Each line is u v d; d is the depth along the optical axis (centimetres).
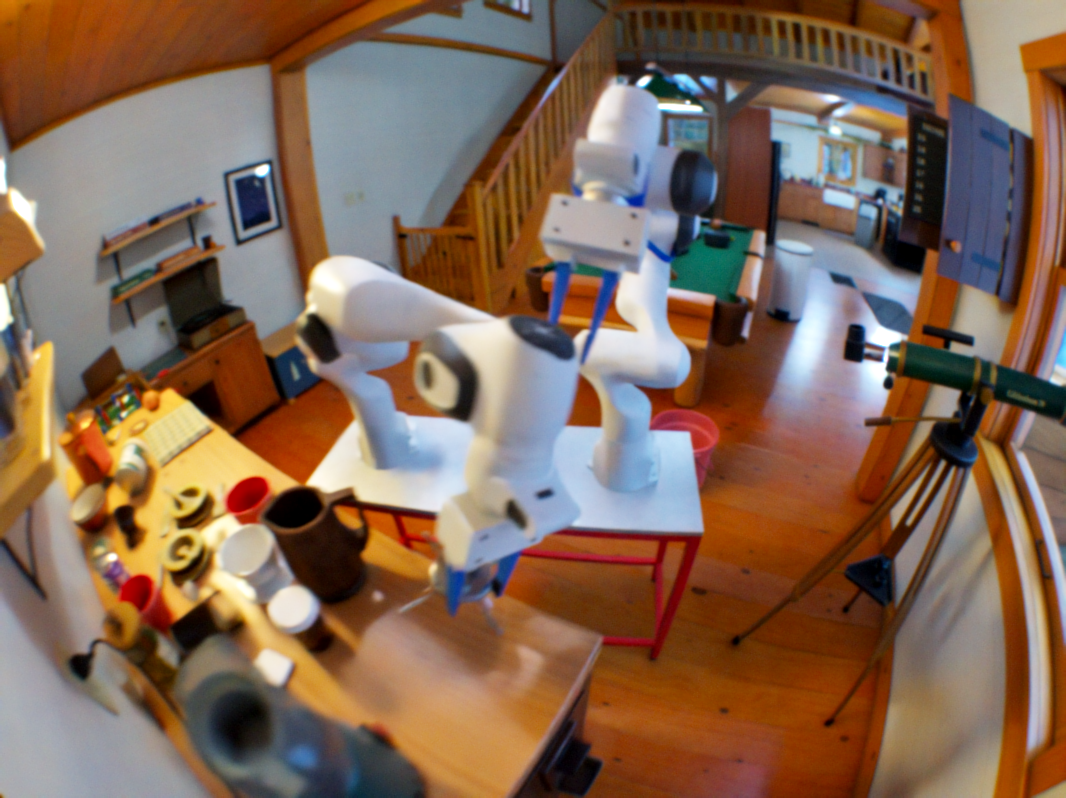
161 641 42.5
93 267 154.3
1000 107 54.1
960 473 63.6
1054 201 41.6
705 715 113.7
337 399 289.0
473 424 43.4
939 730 51.2
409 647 56.5
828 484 197.1
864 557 155.5
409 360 330.6
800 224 801.3
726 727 108.2
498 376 39.4
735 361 307.5
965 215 70.4
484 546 45.5
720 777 92.6
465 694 50.4
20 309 81.9
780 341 333.2
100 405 141.8
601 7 608.7
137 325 196.6
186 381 204.4
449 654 55.8
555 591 163.4
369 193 349.4
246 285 270.1
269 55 202.6
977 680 47.8
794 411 252.1
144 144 157.2
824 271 509.4
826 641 127.0
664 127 888.8
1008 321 77.8
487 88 438.1
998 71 44.8
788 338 337.7
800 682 115.8
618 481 106.6
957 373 60.7
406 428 125.8
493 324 42.3
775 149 519.8
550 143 408.5
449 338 43.6
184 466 90.6
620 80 523.0
